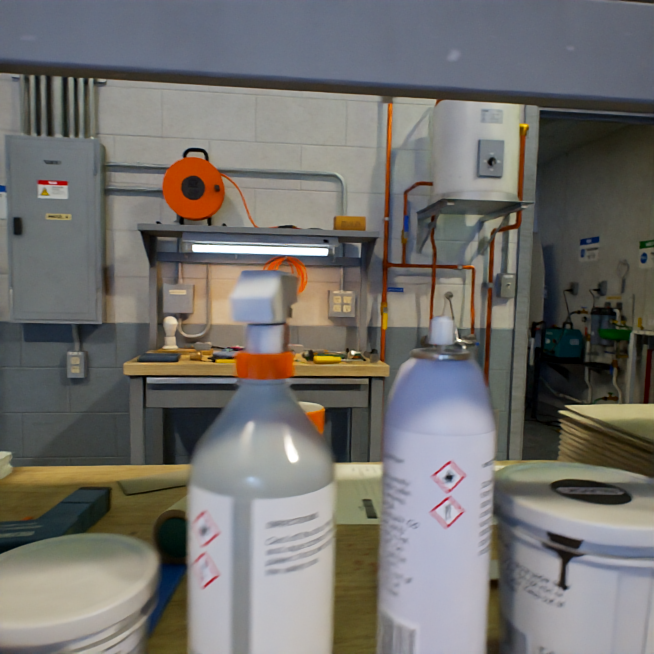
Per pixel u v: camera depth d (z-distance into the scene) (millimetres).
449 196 2198
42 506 639
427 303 2602
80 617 278
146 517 613
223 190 2283
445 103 2211
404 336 2603
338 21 211
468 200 2162
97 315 2351
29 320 2323
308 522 298
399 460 314
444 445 301
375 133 2509
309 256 2462
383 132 2513
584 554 312
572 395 5257
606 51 223
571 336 5005
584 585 317
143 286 2456
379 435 2089
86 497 595
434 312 2609
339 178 2478
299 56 210
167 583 463
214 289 2491
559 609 327
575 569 319
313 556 302
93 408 2478
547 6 219
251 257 2435
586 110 2605
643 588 312
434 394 306
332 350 2572
